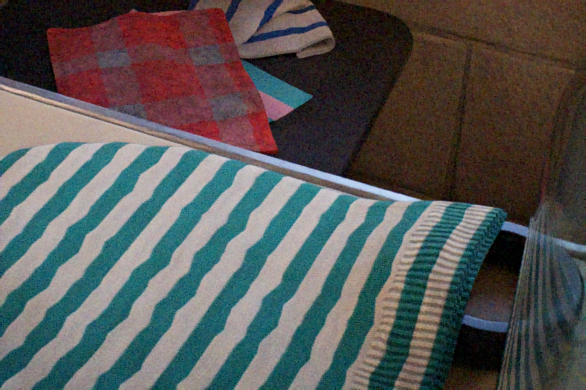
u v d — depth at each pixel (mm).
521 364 319
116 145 384
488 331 316
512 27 1376
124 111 1180
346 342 319
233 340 320
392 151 1507
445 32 1413
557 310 322
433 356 310
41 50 1274
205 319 326
